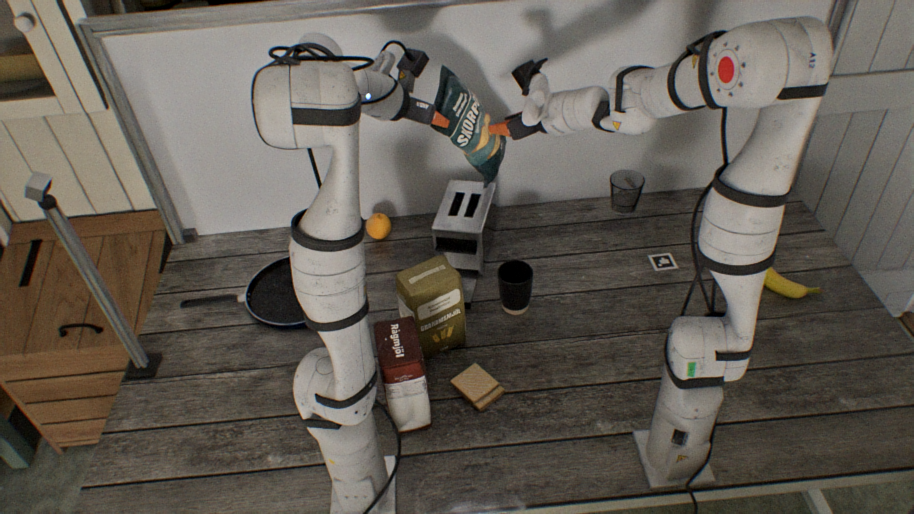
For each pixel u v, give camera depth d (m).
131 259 1.980
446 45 1.433
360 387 0.911
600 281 1.504
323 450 1.017
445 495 1.139
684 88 0.816
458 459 1.189
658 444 1.094
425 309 1.264
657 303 1.442
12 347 1.838
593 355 1.346
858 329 1.354
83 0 1.372
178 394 1.338
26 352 1.828
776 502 1.908
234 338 1.443
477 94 1.515
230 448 1.235
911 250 2.162
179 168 1.586
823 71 0.699
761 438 1.182
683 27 1.446
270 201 1.669
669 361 0.976
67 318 1.881
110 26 1.324
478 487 1.146
